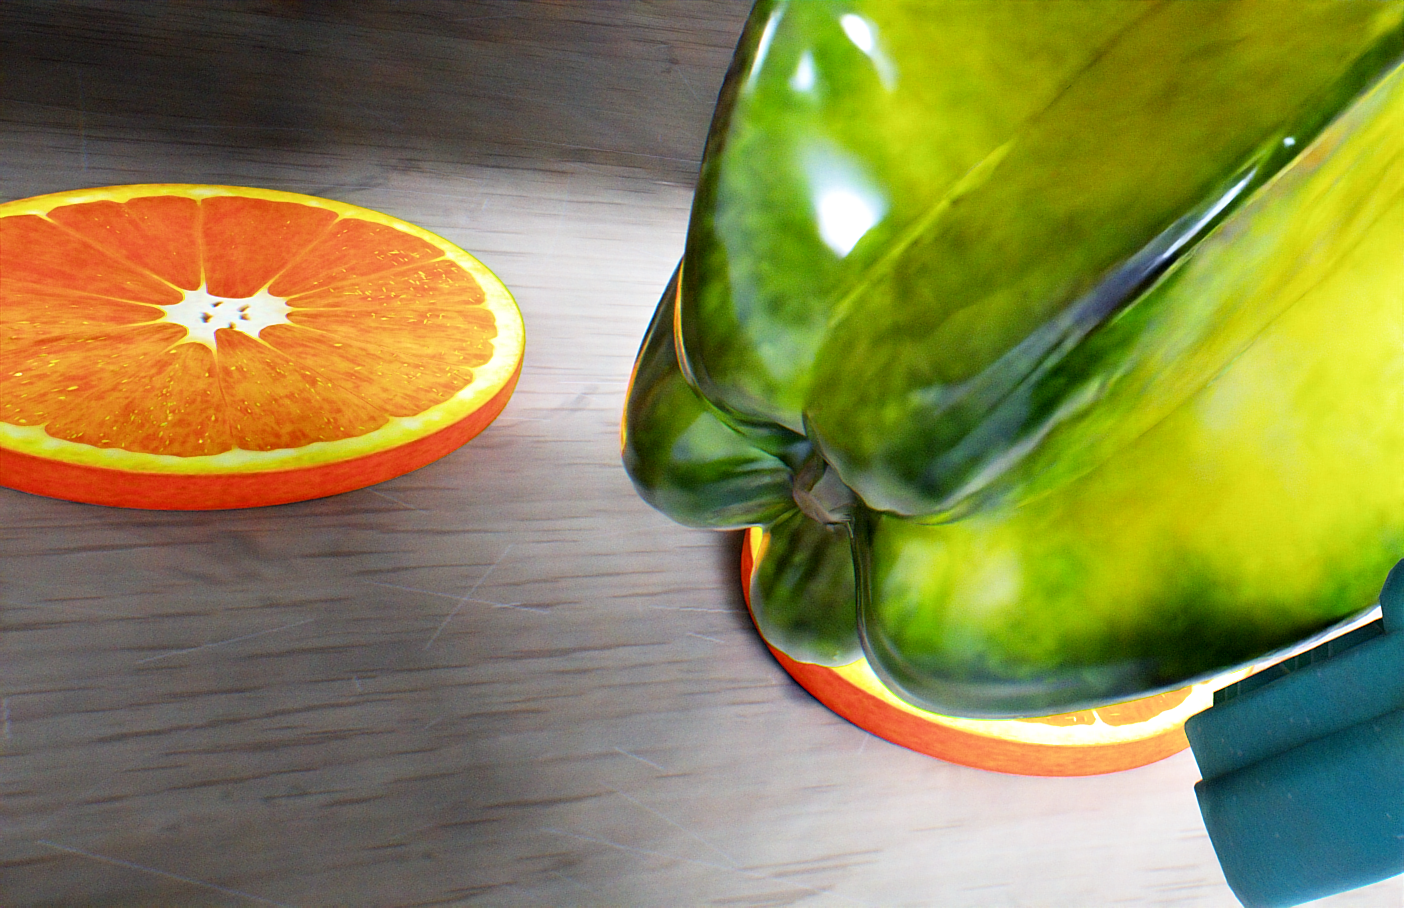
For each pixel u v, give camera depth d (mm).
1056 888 234
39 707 218
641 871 219
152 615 233
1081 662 113
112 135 322
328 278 293
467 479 269
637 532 269
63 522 243
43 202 290
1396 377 127
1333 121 104
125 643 228
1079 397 104
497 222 332
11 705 217
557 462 278
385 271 299
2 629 226
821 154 110
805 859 227
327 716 226
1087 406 106
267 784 216
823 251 108
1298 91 105
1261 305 117
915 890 227
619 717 238
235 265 289
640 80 398
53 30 347
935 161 112
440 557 254
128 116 329
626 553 265
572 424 287
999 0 119
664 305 129
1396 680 89
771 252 108
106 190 297
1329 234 121
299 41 370
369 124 349
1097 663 113
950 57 116
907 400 102
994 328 102
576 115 376
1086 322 100
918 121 113
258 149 331
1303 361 122
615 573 261
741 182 109
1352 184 116
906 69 114
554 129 368
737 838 226
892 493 104
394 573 249
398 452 263
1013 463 104
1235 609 118
